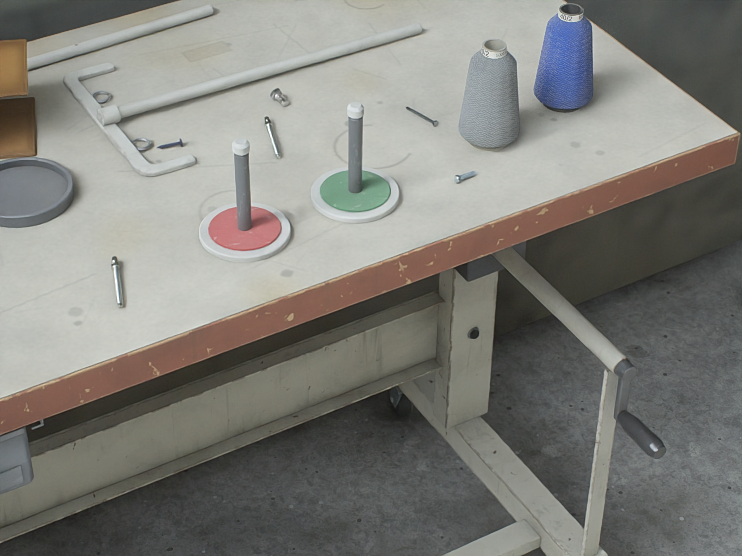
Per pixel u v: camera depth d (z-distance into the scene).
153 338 1.564
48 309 1.594
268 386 2.218
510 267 2.140
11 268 1.640
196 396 2.159
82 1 2.005
